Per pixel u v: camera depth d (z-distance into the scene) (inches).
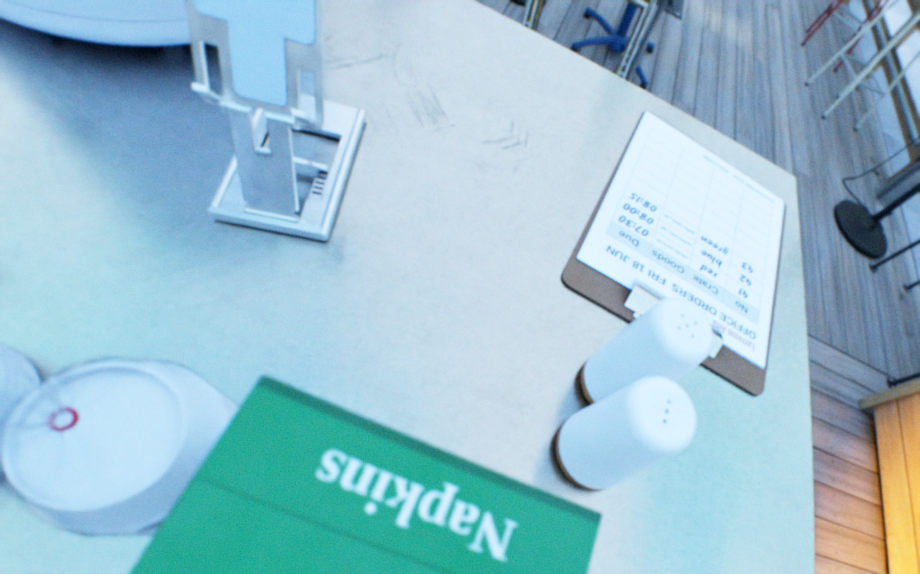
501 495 5.30
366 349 10.56
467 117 14.62
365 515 4.72
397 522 4.80
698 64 92.56
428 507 4.97
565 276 13.30
